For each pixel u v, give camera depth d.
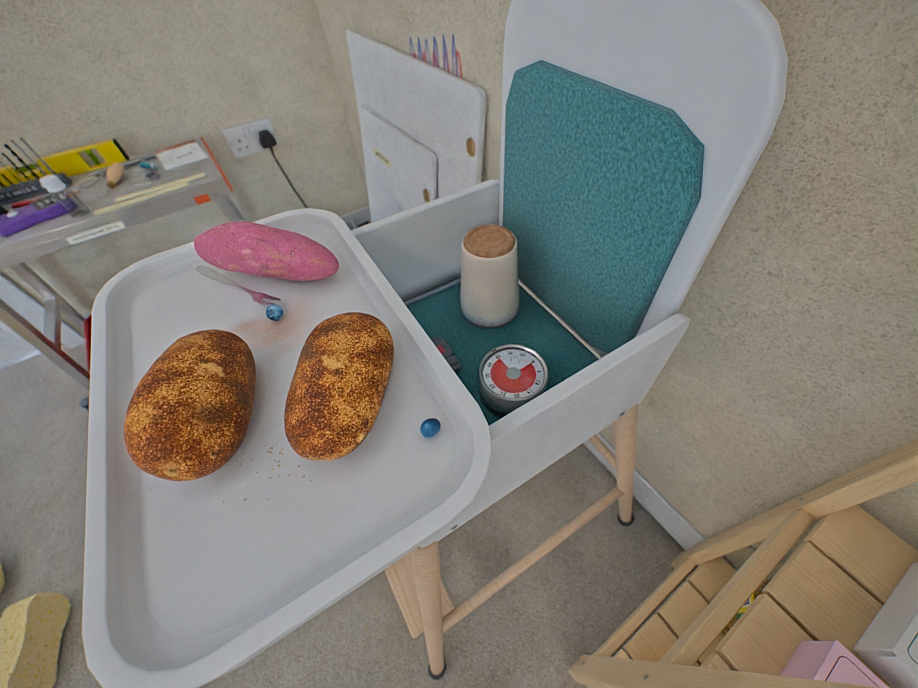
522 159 0.453
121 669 0.196
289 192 1.372
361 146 1.339
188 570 0.238
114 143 0.987
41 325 1.185
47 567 0.862
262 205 1.348
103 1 0.875
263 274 0.386
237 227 0.377
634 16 0.284
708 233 0.310
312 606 0.210
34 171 0.942
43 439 1.066
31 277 1.051
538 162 0.431
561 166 0.403
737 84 0.248
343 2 0.946
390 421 0.297
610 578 0.804
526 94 0.400
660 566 0.814
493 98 0.662
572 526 0.679
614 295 0.421
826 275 0.382
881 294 0.354
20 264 1.021
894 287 0.344
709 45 0.252
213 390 0.263
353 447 0.261
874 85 0.297
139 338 0.364
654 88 0.295
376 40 0.887
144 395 0.242
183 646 0.213
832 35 0.303
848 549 0.422
